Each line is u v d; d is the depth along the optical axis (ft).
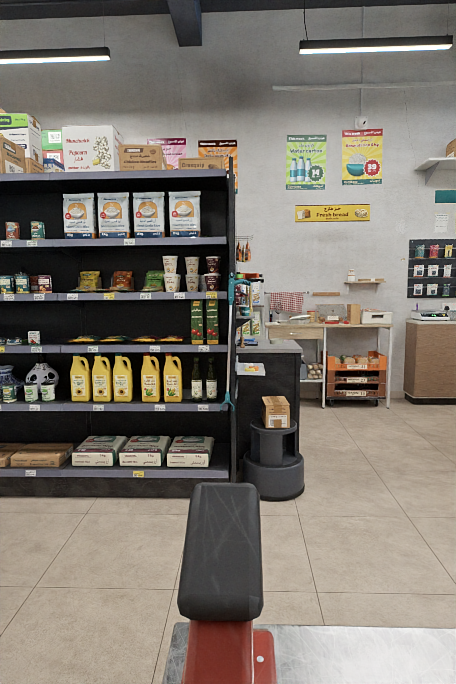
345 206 15.031
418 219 15.003
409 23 14.208
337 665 1.349
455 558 6.517
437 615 5.395
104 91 14.865
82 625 5.295
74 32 14.656
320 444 11.293
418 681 1.291
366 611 5.474
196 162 9.699
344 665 1.348
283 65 14.529
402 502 8.221
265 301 15.584
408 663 1.353
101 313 9.476
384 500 8.305
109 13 14.403
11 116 9.224
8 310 9.550
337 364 14.407
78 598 5.758
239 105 14.750
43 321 9.551
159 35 14.561
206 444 8.815
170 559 6.566
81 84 14.865
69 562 6.520
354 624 5.265
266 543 6.950
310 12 14.284
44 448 8.973
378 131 14.669
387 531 7.254
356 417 13.589
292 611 5.487
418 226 15.033
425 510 7.919
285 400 8.661
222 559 0.811
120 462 8.466
